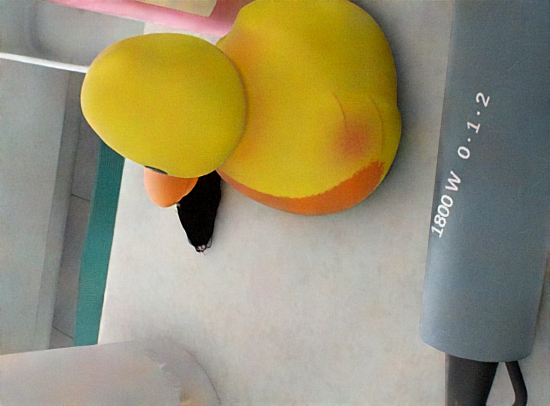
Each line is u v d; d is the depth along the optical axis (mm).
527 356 281
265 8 301
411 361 311
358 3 329
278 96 293
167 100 269
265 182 307
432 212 265
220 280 378
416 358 310
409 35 313
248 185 313
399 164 316
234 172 311
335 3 308
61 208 1925
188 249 392
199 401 369
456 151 251
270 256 358
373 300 323
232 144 286
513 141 242
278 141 296
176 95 270
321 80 293
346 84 295
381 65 305
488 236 249
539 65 238
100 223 1846
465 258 253
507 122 241
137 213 417
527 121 241
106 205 1833
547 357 277
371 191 311
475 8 241
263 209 361
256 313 363
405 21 315
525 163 244
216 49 289
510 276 251
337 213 335
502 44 238
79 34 746
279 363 354
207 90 275
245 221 368
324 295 339
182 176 290
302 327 346
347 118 292
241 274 369
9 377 326
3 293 1836
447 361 274
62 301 1953
